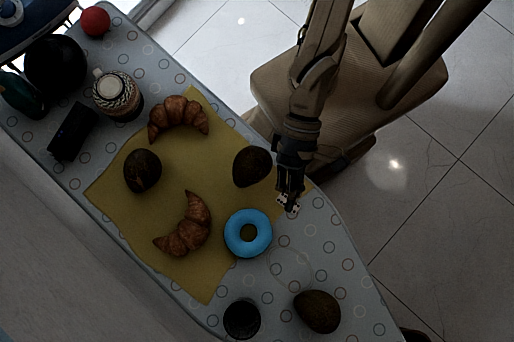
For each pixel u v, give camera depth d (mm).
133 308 745
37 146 908
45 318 477
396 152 1775
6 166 856
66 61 844
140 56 942
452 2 626
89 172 896
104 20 902
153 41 950
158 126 876
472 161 1763
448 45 716
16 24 897
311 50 616
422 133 1788
